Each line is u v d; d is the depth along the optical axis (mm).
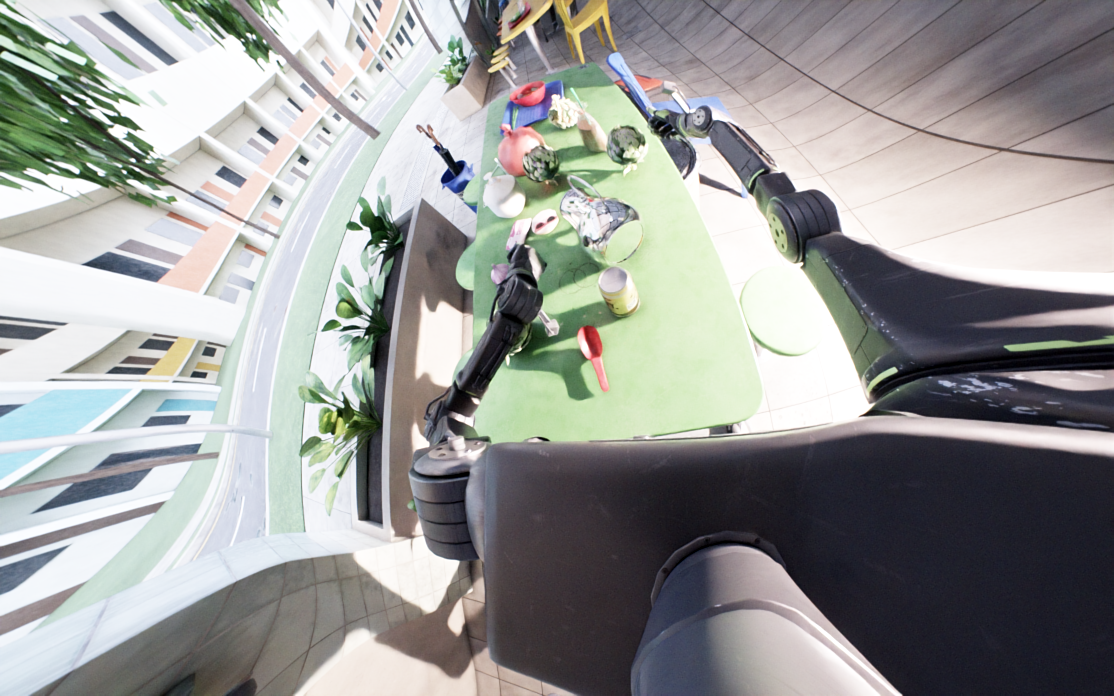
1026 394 103
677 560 109
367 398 1442
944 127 871
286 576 593
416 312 1515
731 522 105
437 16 2690
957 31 963
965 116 862
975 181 794
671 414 493
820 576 77
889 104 966
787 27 1322
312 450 1063
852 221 902
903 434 77
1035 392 103
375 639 808
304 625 596
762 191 289
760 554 79
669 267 564
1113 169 726
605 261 562
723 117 336
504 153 791
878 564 72
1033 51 864
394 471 1176
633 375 544
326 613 648
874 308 148
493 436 652
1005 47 893
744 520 102
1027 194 750
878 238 843
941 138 863
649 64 1876
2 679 470
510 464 162
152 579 610
